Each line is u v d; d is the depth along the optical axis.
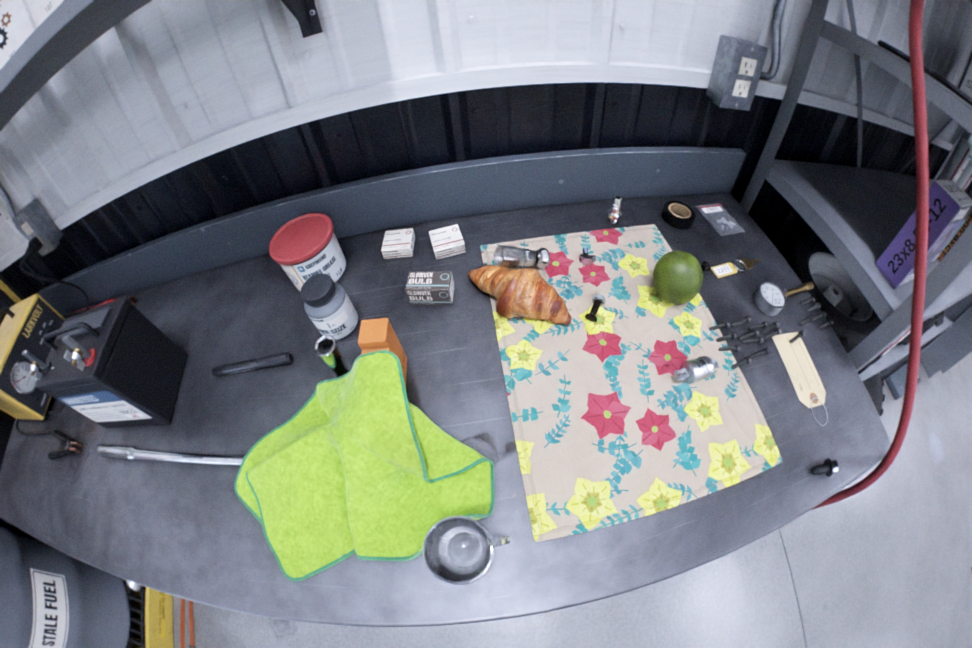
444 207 0.591
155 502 0.331
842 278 0.640
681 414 0.369
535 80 0.449
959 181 0.400
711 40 0.405
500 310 0.450
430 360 0.446
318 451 0.349
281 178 0.530
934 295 0.241
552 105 0.499
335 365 0.394
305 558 0.303
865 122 0.489
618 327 0.450
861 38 0.246
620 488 0.330
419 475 0.334
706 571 0.839
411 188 0.552
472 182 0.559
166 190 0.486
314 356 0.462
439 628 0.837
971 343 0.707
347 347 0.468
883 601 0.522
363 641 0.807
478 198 0.586
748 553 0.838
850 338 0.499
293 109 0.427
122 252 0.533
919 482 0.735
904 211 0.465
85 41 0.206
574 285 0.499
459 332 0.468
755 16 0.358
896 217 0.451
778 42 0.369
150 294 0.586
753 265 0.495
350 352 0.462
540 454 0.363
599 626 0.797
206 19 0.301
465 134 0.518
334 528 0.324
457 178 0.549
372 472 0.323
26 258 0.362
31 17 0.109
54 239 0.422
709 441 0.345
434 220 0.611
